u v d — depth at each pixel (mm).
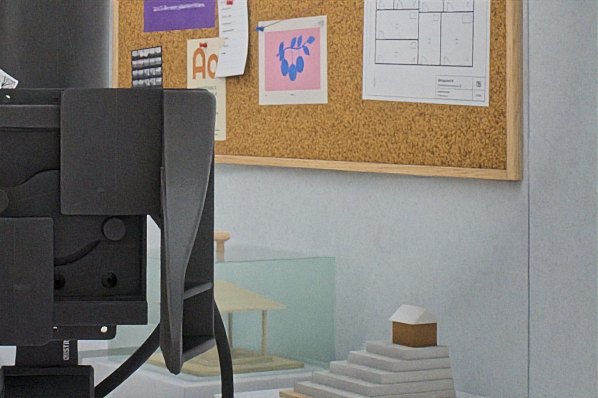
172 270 650
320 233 2880
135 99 707
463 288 2562
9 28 784
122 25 3452
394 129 2692
